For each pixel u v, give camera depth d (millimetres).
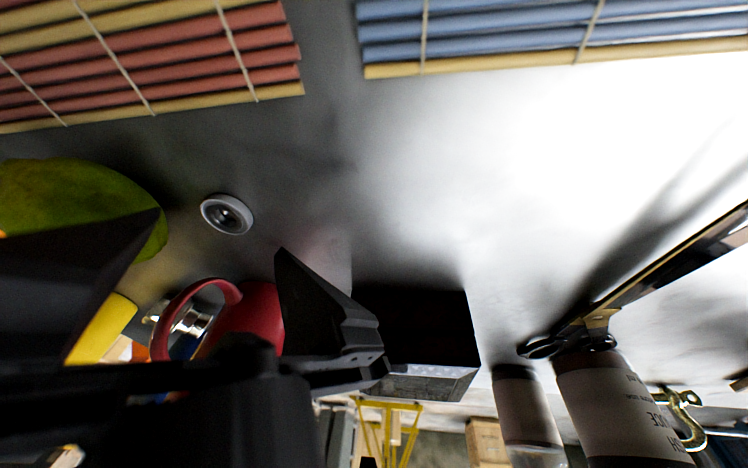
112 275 74
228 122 117
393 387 196
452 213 142
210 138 123
